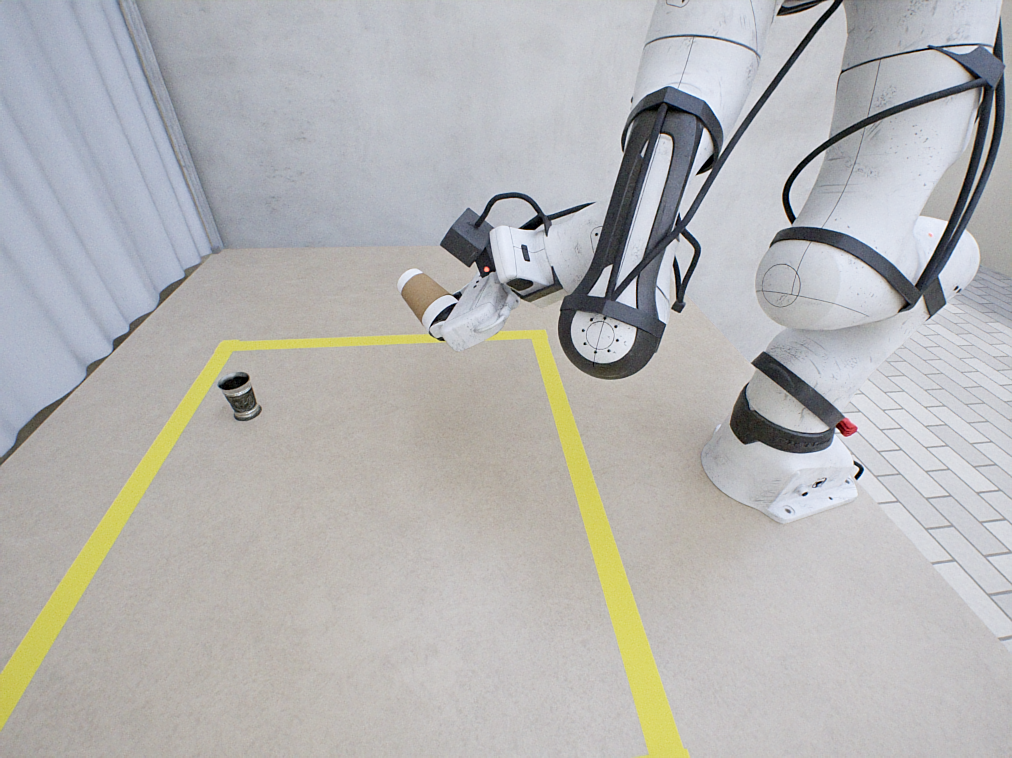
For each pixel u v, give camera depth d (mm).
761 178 1582
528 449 690
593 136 1429
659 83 384
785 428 545
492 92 1318
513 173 1473
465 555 546
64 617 468
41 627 458
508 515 594
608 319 400
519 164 1457
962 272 431
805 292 406
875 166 387
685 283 476
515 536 569
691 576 534
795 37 1314
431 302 605
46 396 723
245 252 1247
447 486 628
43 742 383
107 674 428
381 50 1221
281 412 736
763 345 2099
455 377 827
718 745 403
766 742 405
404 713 415
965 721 420
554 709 422
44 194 729
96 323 821
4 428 647
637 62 1311
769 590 522
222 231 1475
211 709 410
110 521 562
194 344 882
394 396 778
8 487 596
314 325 953
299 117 1298
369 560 536
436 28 1205
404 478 637
